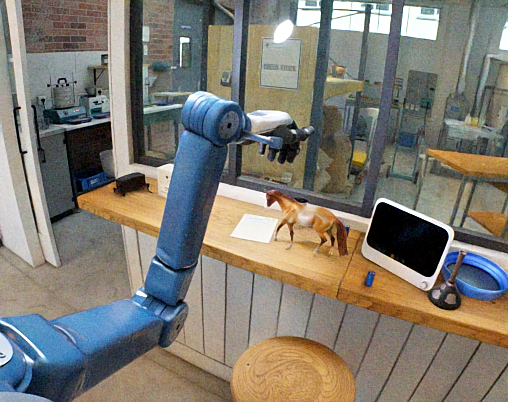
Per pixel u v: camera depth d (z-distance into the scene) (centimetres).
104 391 140.8
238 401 71.1
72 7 295.3
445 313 61.2
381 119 83.5
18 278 211.5
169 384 150.0
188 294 142.8
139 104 123.5
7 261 228.5
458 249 81.6
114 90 120.8
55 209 287.9
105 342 40.5
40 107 299.9
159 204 104.2
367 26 336.4
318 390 74.9
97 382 40.5
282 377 78.7
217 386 151.4
